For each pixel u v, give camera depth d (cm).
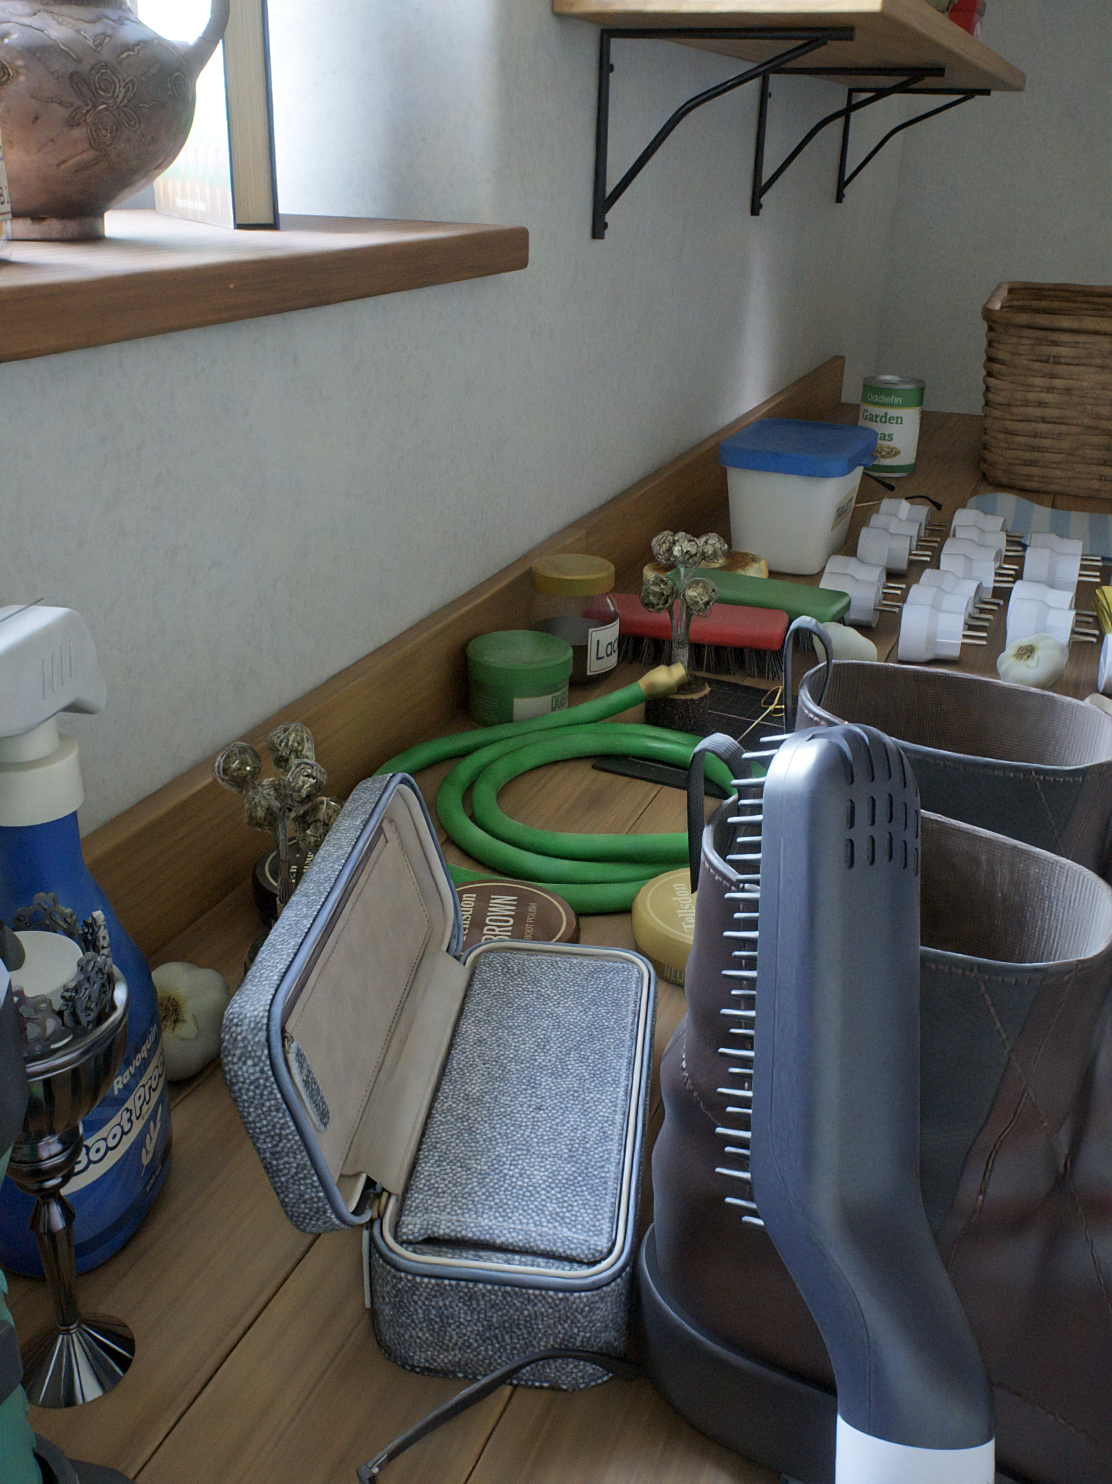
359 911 50.0
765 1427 38.7
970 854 37.4
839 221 195.2
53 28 59.2
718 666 102.4
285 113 92.7
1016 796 41.5
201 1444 40.5
